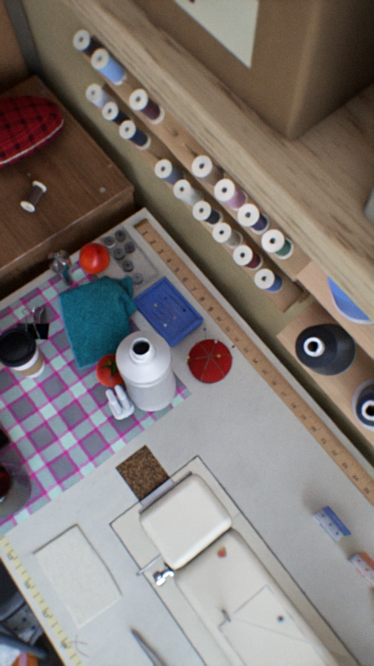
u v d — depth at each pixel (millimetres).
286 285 792
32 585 885
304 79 169
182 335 1004
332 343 635
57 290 1065
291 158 192
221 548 654
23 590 883
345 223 183
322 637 852
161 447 958
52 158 1127
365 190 187
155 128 789
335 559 890
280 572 885
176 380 998
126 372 822
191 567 649
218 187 694
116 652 850
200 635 856
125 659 846
